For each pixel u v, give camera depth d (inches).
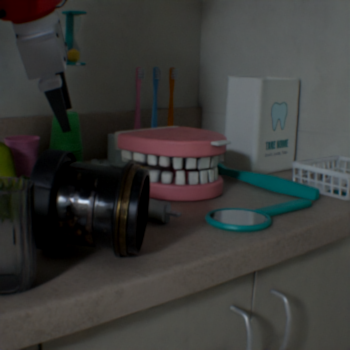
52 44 26.97
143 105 48.78
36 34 26.71
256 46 46.78
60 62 27.55
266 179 37.07
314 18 41.94
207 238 26.90
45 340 19.24
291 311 31.78
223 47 49.68
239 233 27.80
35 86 41.46
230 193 35.91
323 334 35.11
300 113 44.21
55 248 23.43
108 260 23.57
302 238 29.00
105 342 22.62
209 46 50.99
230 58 49.22
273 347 31.28
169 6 48.61
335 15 40.44
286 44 44.36
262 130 40.93
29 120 40.82
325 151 42.82
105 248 23.49
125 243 22.48
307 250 29.57
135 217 22.14
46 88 27.82
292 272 30.99
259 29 46.28
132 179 22.56
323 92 42.28
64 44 28.83
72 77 43.48
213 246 25.78
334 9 40.43
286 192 35.83
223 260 24.95
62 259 23.44
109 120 45.71
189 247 25.55
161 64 49.26
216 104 51.24
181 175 33.40
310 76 43.01
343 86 40.82
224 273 25.17
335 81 41.31
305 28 42.72
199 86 52.64
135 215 22.13
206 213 31.18
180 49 50.41
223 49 49.72
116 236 22.24
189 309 25.71
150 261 23.65
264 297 29.61
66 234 22.93
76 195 22.43
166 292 22.89
